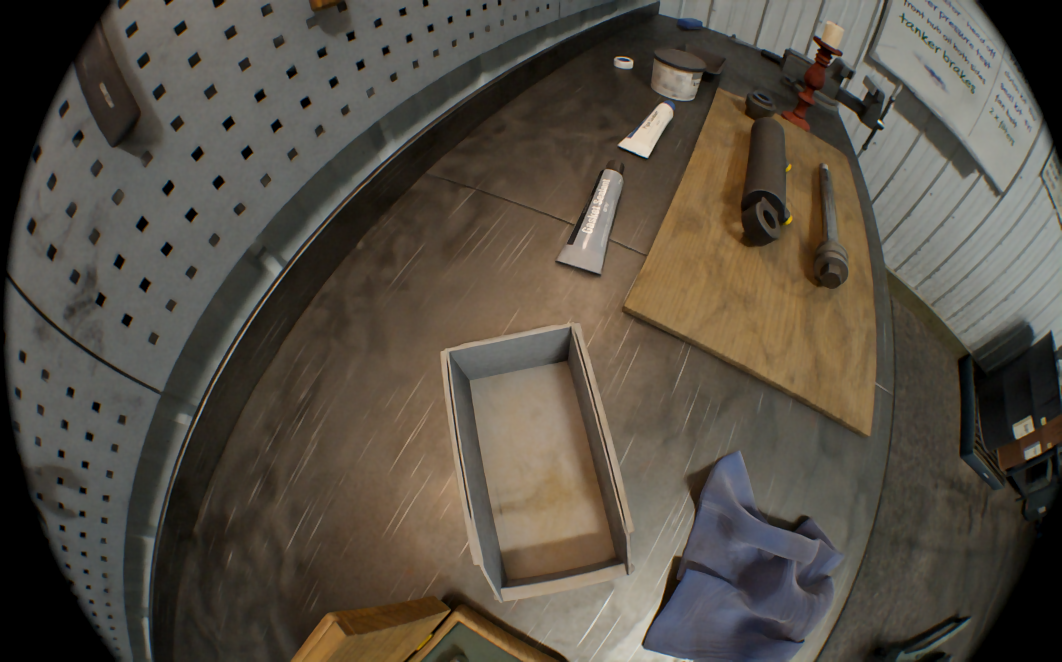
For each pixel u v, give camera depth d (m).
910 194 0.902
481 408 0.293
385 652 0.162
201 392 0.268
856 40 0.582
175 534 0.180
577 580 0.198
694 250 0.354
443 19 0.294
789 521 0.235
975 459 0.709
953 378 1.089
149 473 0.182
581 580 0.198
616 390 0.301
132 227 0.109
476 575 0.232
